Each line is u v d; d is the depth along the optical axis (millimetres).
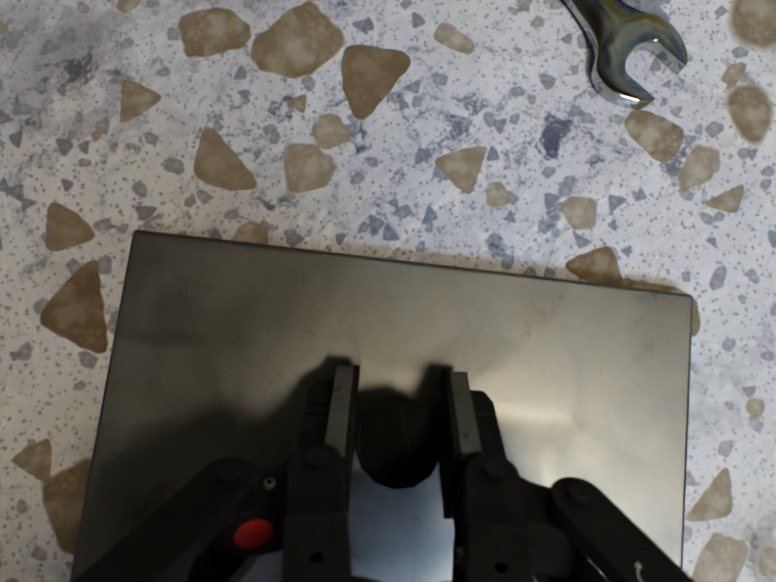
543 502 139
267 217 205
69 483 191
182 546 115
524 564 111
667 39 212
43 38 212
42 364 196
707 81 218
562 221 208
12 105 208
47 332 197
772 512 196
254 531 133
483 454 144
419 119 212
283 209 206
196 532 118
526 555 113
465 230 207
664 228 209
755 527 195
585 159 212
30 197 203
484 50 217
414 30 217
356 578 114
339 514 119
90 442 193
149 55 212
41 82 209
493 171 210
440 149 211
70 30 213
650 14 213
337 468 136
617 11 213
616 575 118
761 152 214
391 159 210
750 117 216
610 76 209
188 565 116
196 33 214
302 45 215
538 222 208
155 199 205
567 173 211
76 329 198
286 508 125
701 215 210
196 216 204
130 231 203
